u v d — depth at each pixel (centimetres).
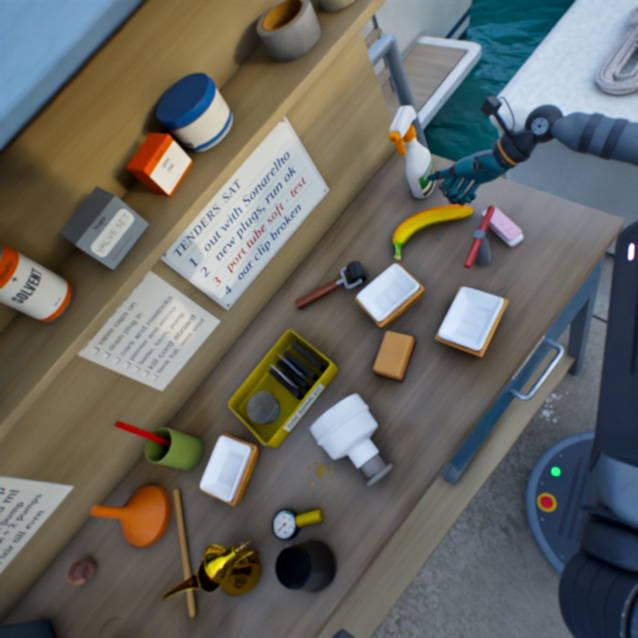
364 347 97.7
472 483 141.4
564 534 121.6
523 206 97.1
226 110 71.1
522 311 87.3
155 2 66.6
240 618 83.4
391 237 107.6
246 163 89.6
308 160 100.1
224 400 106.5
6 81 27.0
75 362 85.6
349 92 99.8
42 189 68.1
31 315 67.1
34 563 102.7
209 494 93.0
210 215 89.6
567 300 86.3
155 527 96.1
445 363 89.0
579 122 73.6
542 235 92.4
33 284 63.9
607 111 127.9
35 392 64.2
